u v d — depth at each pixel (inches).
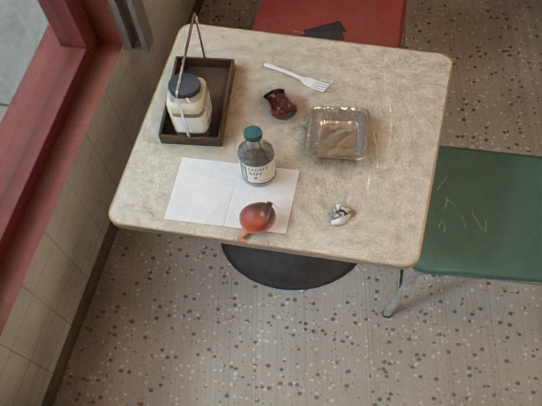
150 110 76.04
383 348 92.30
